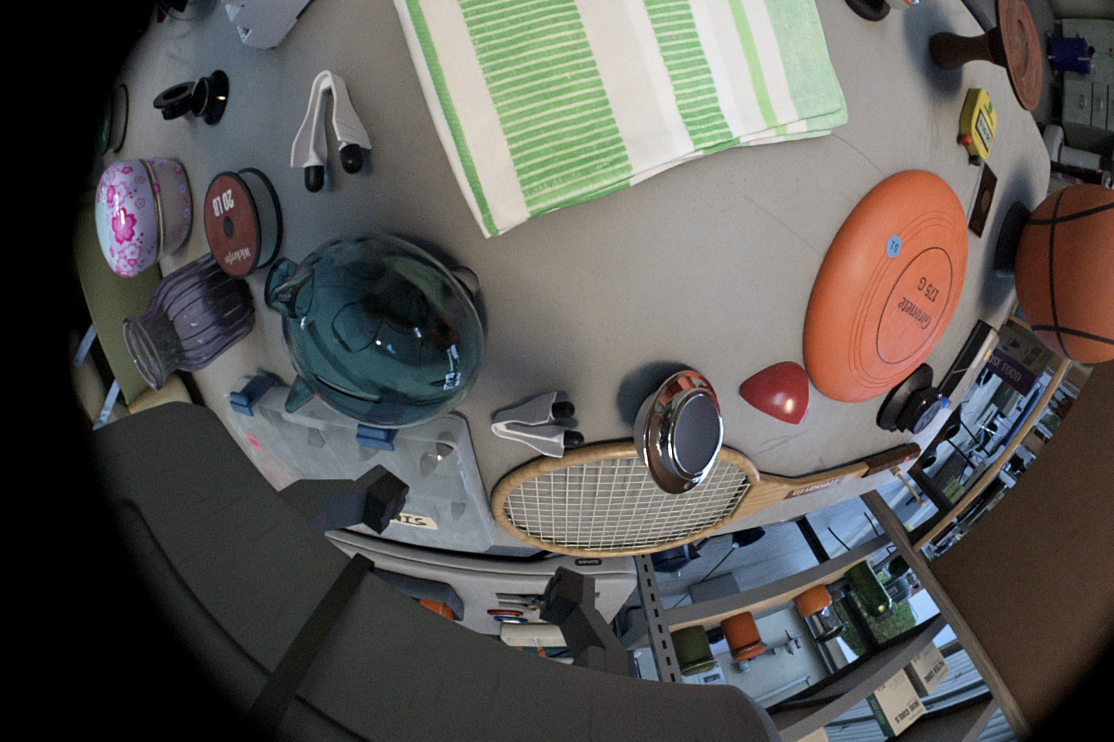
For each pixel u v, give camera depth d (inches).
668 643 17.17
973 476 55.53
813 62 5.70
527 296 7.60
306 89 3.96
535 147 5.60
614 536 12.79
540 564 16.77
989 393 102.86
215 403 6.04
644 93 5.77
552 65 5.12
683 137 6.03
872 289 8.52
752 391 9.93
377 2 3.65
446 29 4.01
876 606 21.06
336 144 4.86
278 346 6.28
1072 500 6.99
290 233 5.26
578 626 2.91
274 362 6.42
